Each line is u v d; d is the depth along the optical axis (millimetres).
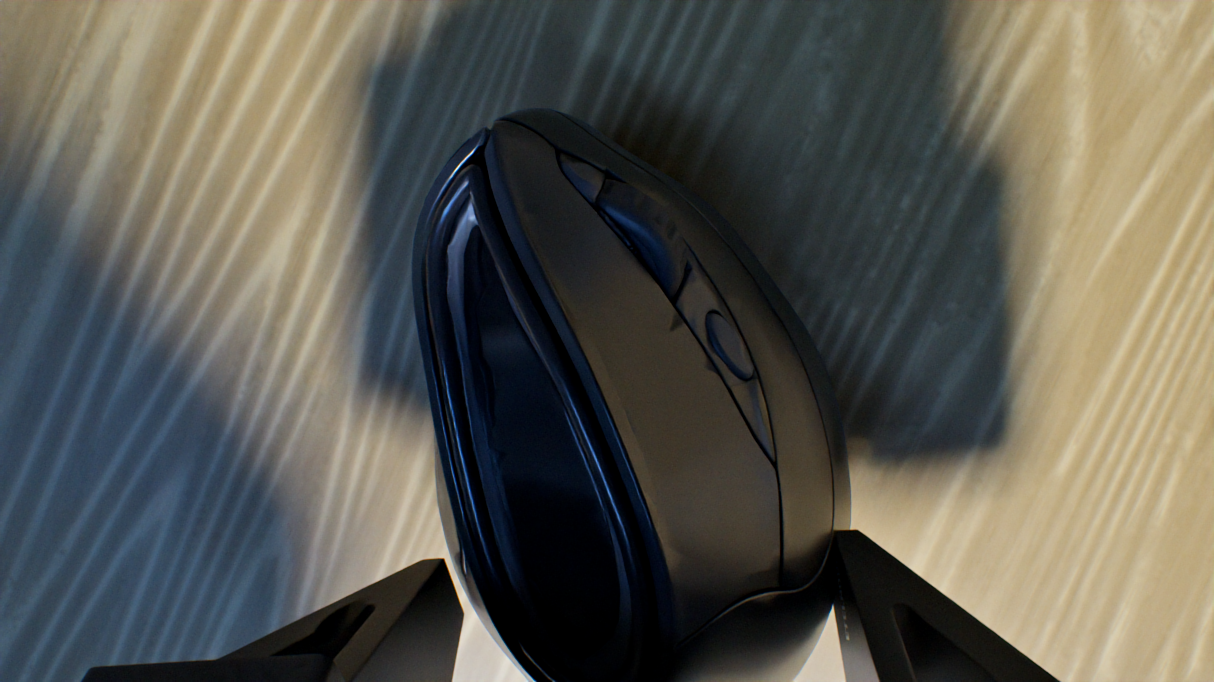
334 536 167
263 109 162
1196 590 164
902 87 159
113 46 162
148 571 168
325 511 167
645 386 102
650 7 160
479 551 106
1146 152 159
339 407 165
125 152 163
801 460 125
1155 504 163
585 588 103
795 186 161
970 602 165
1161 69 158
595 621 104
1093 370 162
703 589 98
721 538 102
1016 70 159
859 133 160
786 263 162
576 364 93
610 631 103
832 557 130
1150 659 165
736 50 160
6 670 170
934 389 163
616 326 101
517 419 103
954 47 159
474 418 106
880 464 164
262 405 166
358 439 166
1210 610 164
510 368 102
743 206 161
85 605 169
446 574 139
